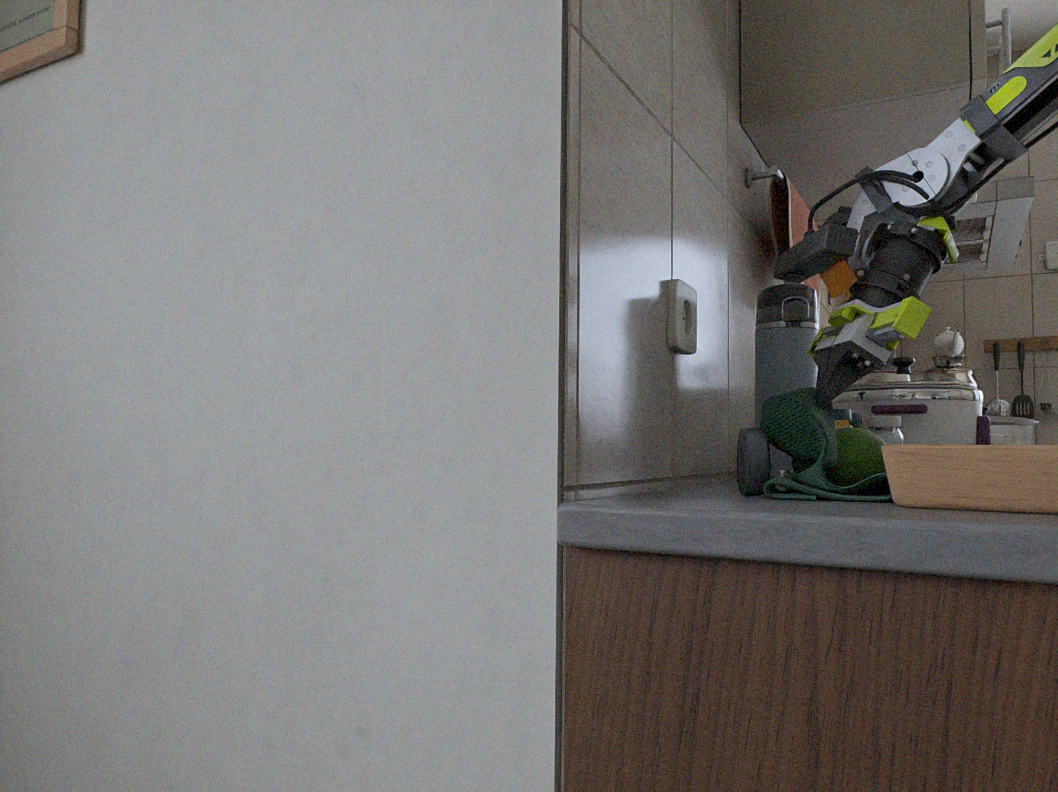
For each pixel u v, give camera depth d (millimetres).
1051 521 503
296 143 816
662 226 873
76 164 1005
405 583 716
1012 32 3231
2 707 1016
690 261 964
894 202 761
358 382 757
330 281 782
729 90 1152
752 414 1247
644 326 816
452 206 715
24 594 1006
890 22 1106
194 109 898
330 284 782
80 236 992
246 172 850
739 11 1216
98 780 913
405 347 732
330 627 756
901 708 516
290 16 831
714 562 581
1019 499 565
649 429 824
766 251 1365
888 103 1125
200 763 832
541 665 645
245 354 835
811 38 1158
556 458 649
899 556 504
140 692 886
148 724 876
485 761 665
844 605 536
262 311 826
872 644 527
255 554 811
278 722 782
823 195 1532
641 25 824
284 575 789
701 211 1010
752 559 551
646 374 819
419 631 706
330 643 755
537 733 643
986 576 481
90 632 936
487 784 663
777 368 982
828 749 536
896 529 506
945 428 1362
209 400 858
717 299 1072
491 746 663
